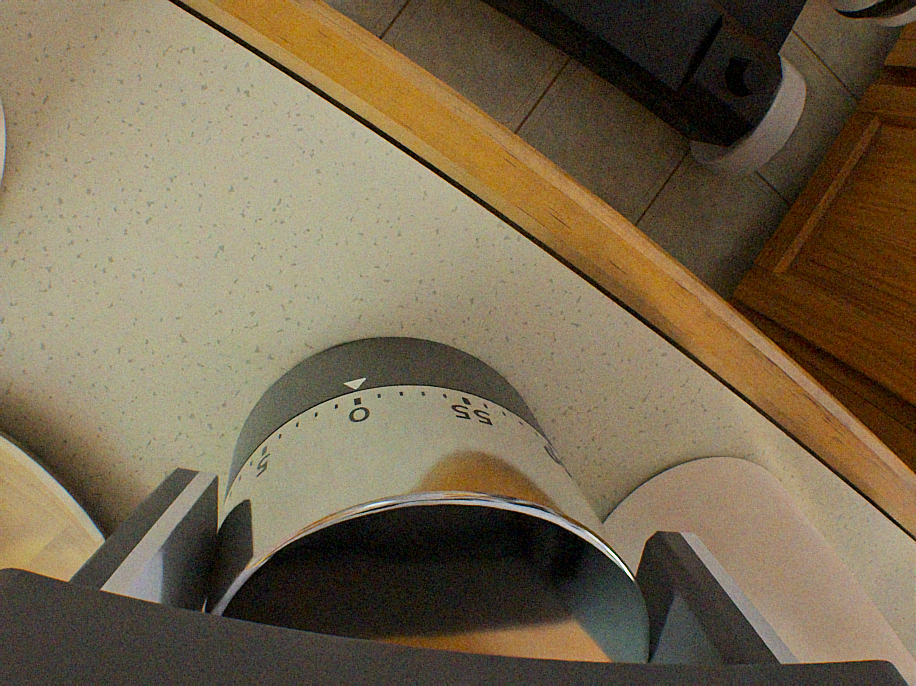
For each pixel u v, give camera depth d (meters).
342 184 0.148
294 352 0.157
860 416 0.753
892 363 0.721
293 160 0.145
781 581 0.139
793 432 0.187
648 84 0.882
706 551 0.122
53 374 0.149
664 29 0.851
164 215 0.144
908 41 0.938
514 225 0.159
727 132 0.907
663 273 0.165
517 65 1.024
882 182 0.870
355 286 0.155
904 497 0.202
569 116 1.059
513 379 0.167
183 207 0.144
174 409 0.157
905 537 0.209
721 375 0.177
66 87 0.132
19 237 0.139
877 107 0.943
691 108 0.893
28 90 0.130
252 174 0.144
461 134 0.149
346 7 0.960
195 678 0.055
